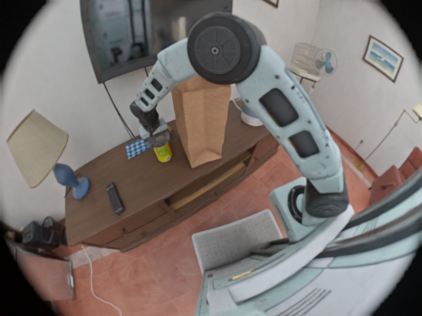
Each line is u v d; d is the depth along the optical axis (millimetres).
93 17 163
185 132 445
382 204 110
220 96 375
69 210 358
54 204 510
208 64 143
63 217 622
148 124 399
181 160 611
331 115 1625
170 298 490
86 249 574
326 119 1742
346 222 197
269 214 795
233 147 678
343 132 1531
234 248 652
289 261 168
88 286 349
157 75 212
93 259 540
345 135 1514
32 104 186
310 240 208
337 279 74
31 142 136
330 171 164
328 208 202
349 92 1166
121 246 601
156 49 437
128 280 520
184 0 311
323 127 189
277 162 1302
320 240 184
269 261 214
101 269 509
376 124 925
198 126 432
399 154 607
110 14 200
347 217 205
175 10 335
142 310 373
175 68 182
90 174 514
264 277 153
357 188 1028
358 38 563
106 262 565
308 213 252
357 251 89
